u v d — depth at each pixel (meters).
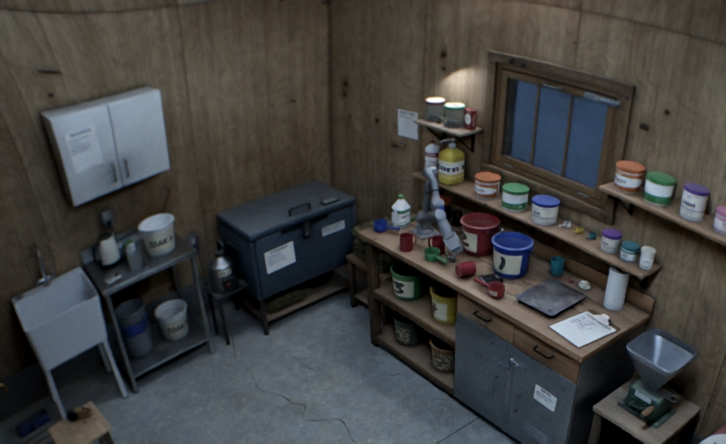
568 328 3.281
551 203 3.434
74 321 3.367
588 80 2.954
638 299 3.474
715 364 3.334
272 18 3.708
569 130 3.241
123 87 3.242
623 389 3.544
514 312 3.364
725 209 2.736
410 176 4.333
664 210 2.890
